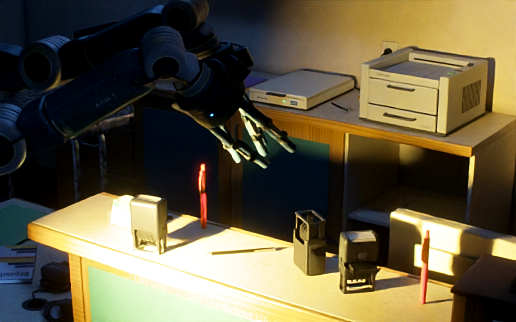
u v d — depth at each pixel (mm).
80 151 4589
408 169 4163
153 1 4729
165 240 2020
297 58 4350
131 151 4401
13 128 1583
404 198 4004
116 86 1563
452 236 1948
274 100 3920
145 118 4300
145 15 1771
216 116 1609
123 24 1792
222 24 4532
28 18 5256
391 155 4107
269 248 2021
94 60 1834
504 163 3766
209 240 2076
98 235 2096
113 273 2186
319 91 3922
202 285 1898
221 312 2028
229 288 1863
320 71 4300
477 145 3484
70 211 2225
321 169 3846
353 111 3868
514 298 1578
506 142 3742
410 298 1818
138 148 4371
